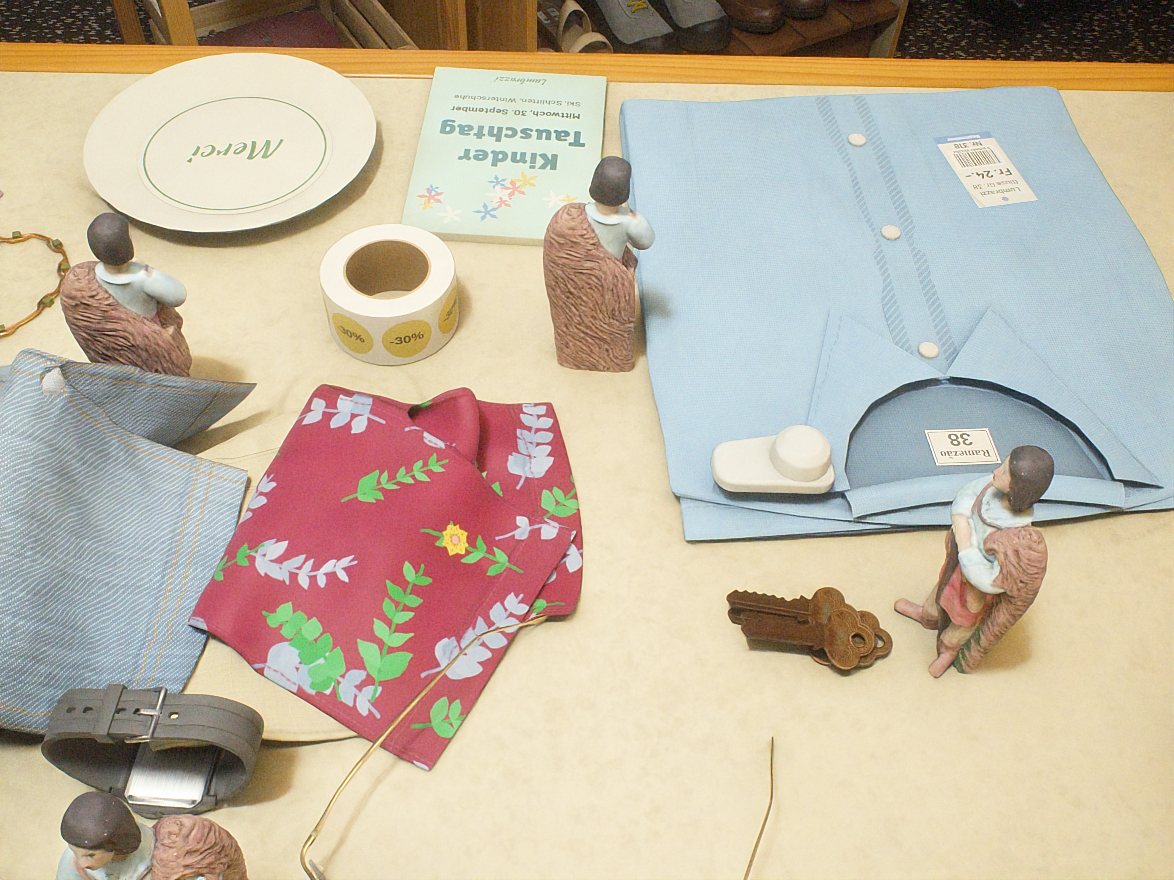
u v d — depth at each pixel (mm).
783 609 473
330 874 413
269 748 441
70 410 444
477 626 471
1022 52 2330
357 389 553
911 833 428
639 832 426
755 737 450
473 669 461
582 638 474
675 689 462
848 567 500
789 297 585
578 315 535
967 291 590
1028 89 694
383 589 460
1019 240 610
